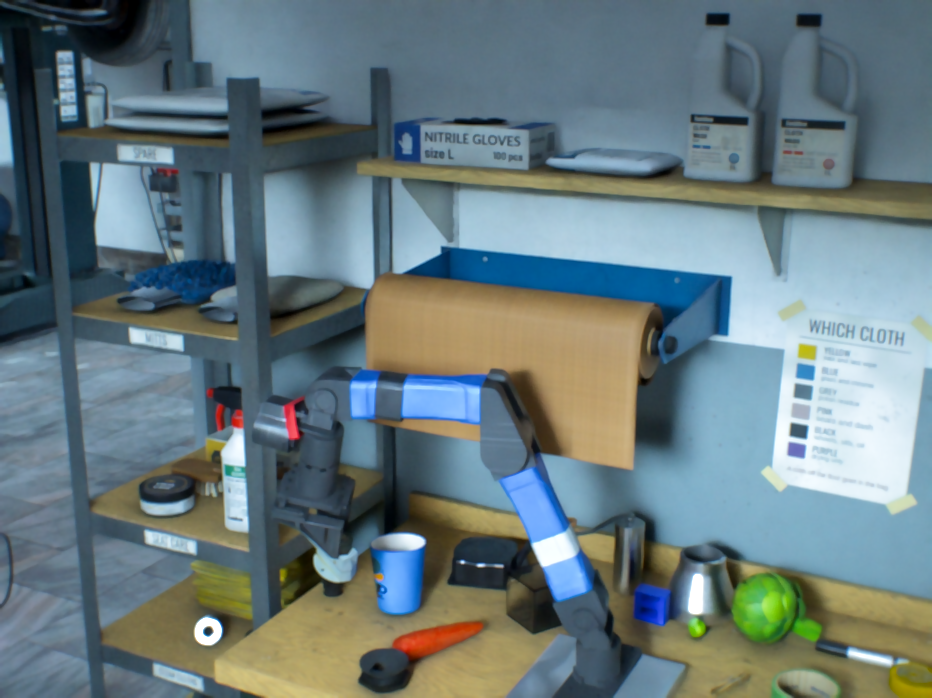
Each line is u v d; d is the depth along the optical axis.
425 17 2.039
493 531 2.191
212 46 2.254
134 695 3.255
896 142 1.744
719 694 1.684
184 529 2.026
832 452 1.896
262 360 1.854
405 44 2.069
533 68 1.973
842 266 1.822
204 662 2.104
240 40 2.222
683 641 1.834
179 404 5.650
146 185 8.155
